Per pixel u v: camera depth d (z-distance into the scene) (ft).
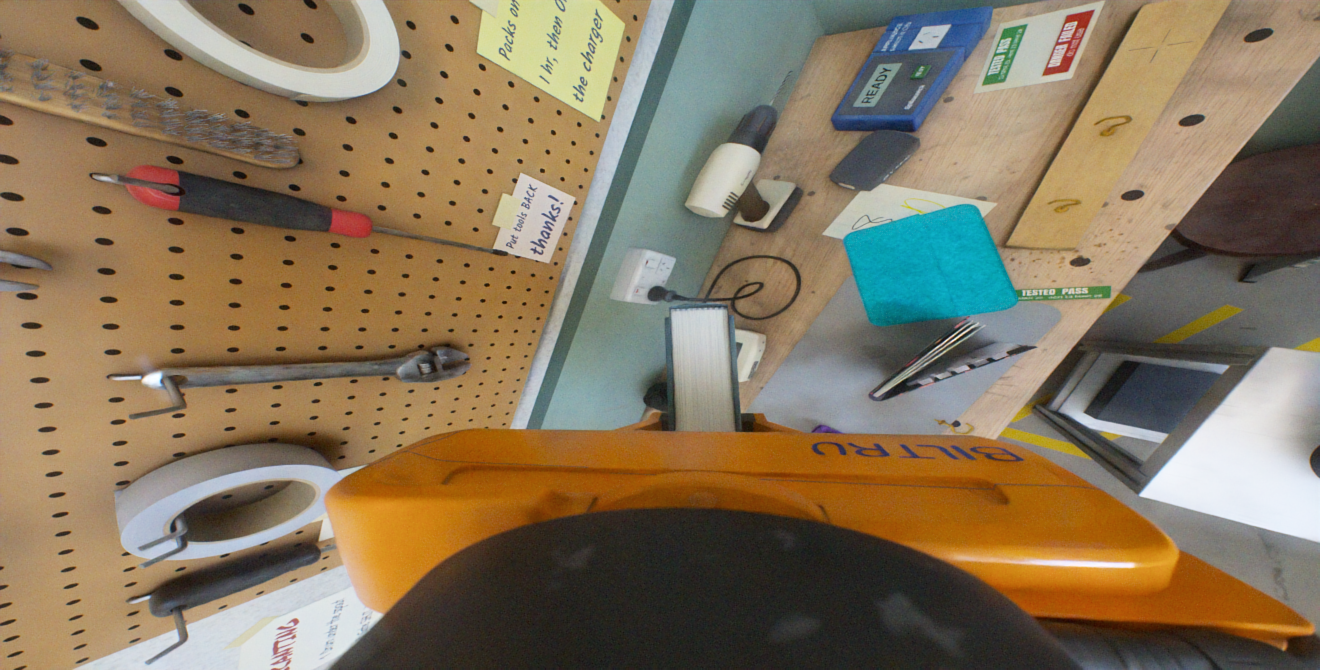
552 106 1.214
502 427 1.795
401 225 1.081
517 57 1.072
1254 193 2.347
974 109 1.798
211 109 0.749
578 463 0.406
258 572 1.189
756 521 0.167
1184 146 1.494
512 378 1.683
